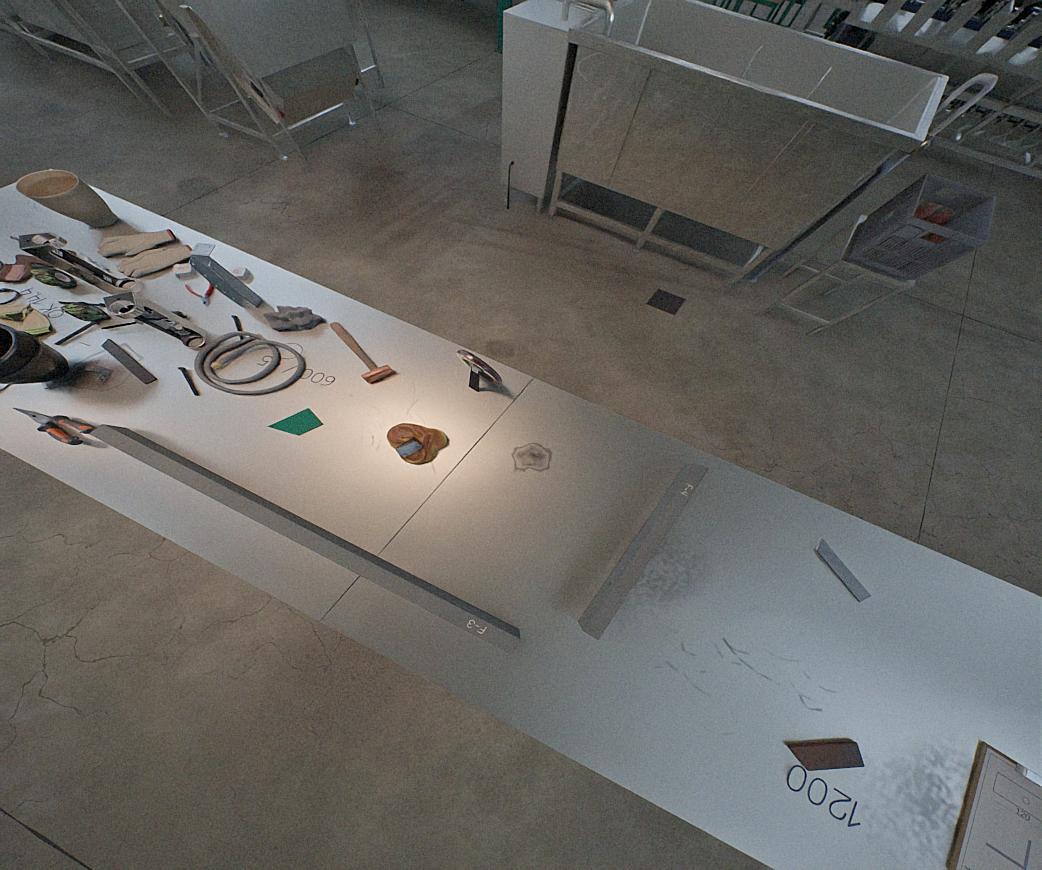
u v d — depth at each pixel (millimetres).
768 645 588
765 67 1525
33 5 1995
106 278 732
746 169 1430
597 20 1292
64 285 744
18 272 751
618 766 506
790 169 1365
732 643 584
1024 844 506
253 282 806
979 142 2765
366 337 771
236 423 666
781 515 684
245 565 570
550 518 643
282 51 1645
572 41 1274
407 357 759
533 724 517
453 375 750
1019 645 622
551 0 1377
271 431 665
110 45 1894
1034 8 2151
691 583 618
